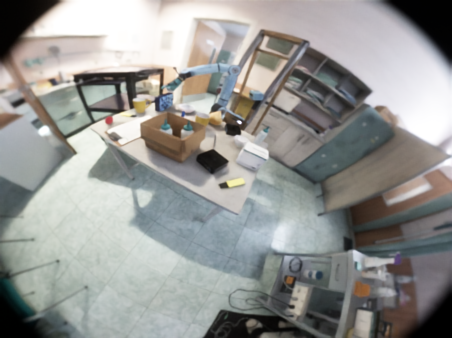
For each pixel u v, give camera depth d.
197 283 0.699
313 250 1.186
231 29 1.629
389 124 0.719
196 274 0.749
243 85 1.047
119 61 1.000
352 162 1.362
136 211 0.907
